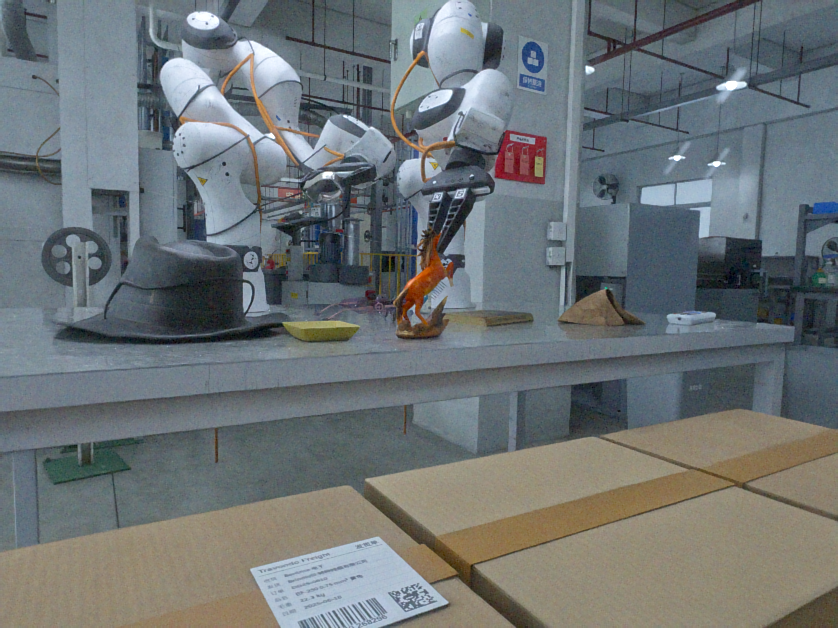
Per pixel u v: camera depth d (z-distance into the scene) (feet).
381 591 1.196
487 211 8.228
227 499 6.650
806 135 31.637
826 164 30.816
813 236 31.449
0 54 9.999
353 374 2.110
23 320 3.027
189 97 3.923
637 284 10.918
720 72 34.604
